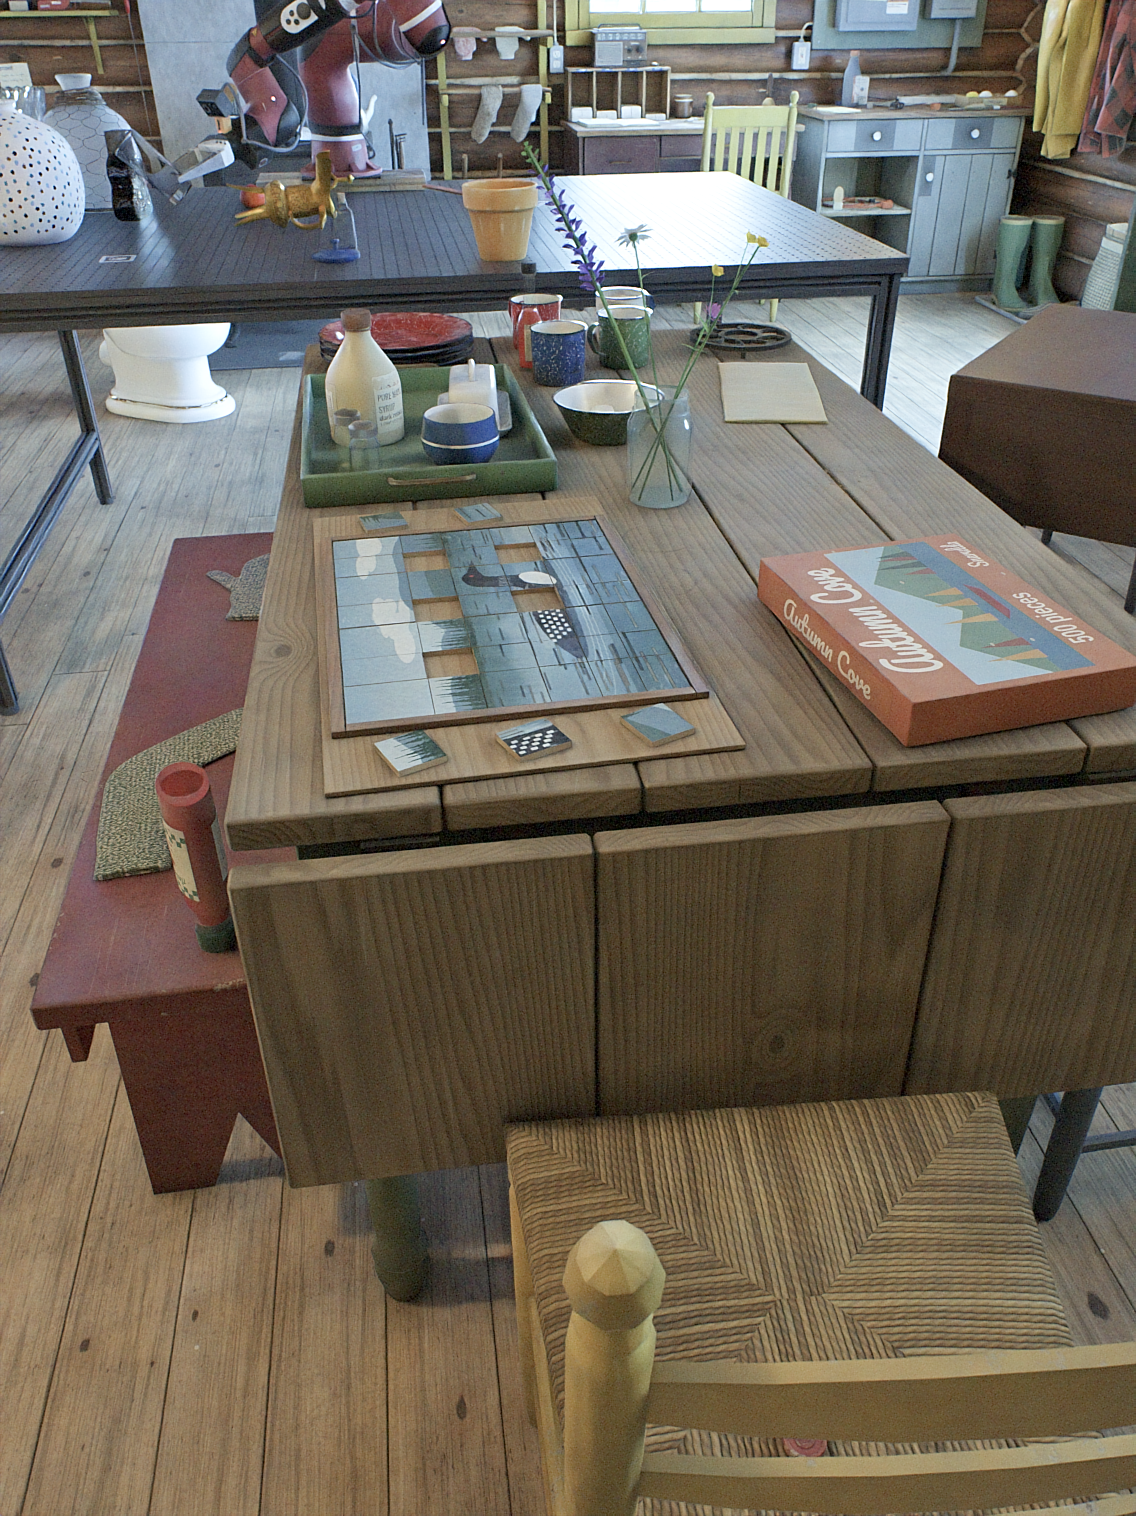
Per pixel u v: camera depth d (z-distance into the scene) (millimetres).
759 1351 861
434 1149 1053
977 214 5653
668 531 1360
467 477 1409
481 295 2192
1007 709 974
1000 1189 968
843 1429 470
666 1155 999
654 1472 522
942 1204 958
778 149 4968
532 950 953
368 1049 981
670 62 5551
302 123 2730
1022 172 5878
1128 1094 1621
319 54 2858
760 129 4911
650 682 1042
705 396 1810
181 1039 1363
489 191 2168
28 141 2322
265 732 996
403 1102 1018
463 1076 1013
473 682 1043
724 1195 968
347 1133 1027
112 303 2089
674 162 5744
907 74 5764
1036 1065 1114
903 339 5104
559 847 916
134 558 3181
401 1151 1049
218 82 4903
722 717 1002
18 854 2090
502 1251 1426
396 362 1868
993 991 1055
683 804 943
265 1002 940
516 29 5252
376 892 901
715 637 1137
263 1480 1208
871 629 1049
